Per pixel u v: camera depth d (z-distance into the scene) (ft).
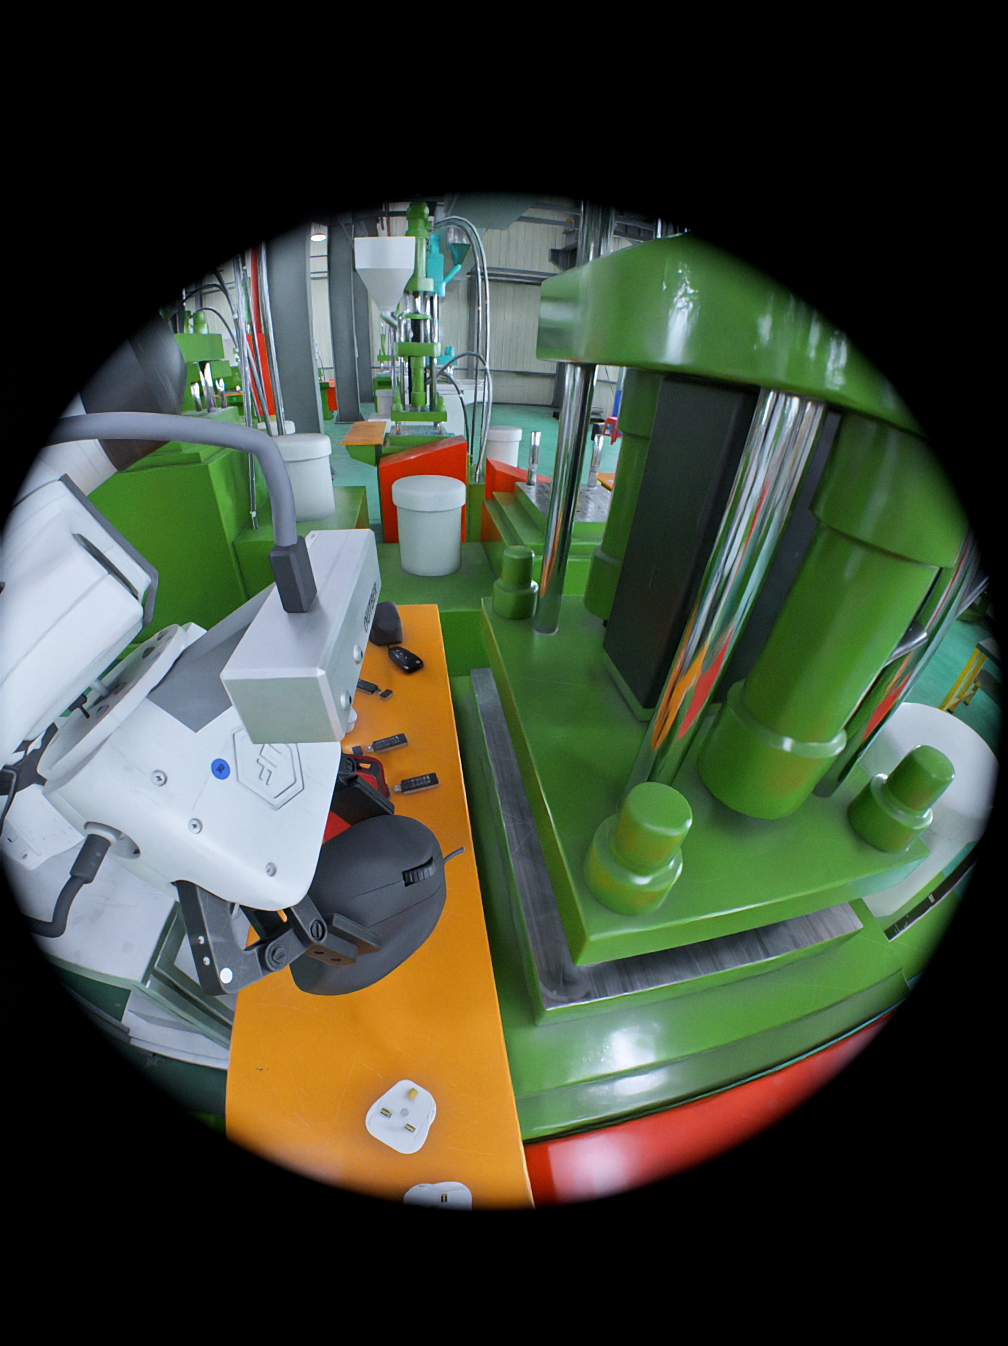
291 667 0.329
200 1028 1.709
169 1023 2.612
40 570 0.267
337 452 20.612
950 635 9.468
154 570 0.483
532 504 5.553
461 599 5.506
